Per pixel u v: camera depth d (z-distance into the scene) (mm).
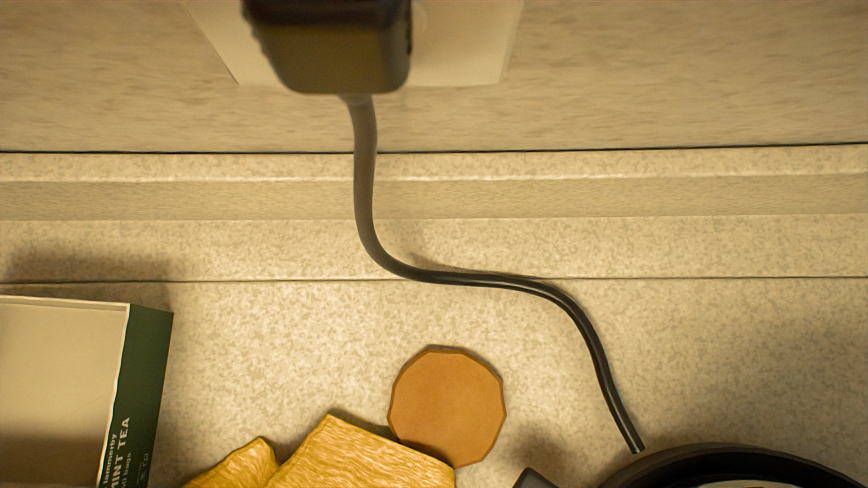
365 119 196
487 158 302
